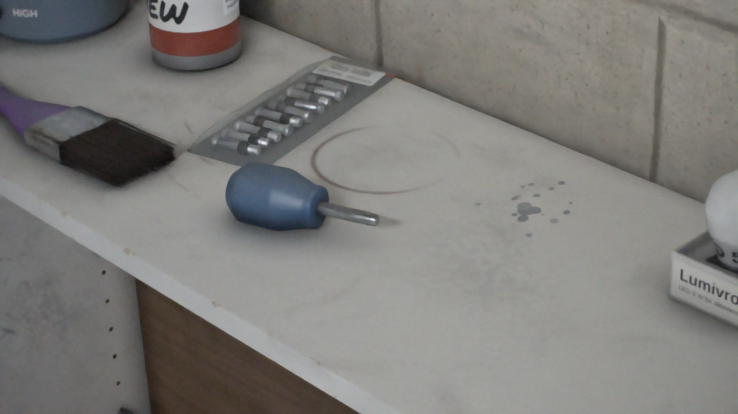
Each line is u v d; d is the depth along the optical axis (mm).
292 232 993
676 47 995
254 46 1237
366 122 1119
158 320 1567
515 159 1066
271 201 978
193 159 1080
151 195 1039
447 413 830
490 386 849
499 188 1033
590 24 1040
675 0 982
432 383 853
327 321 907
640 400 834
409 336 892
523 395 841
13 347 1496
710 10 965
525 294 925
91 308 1546
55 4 1235
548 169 1053
